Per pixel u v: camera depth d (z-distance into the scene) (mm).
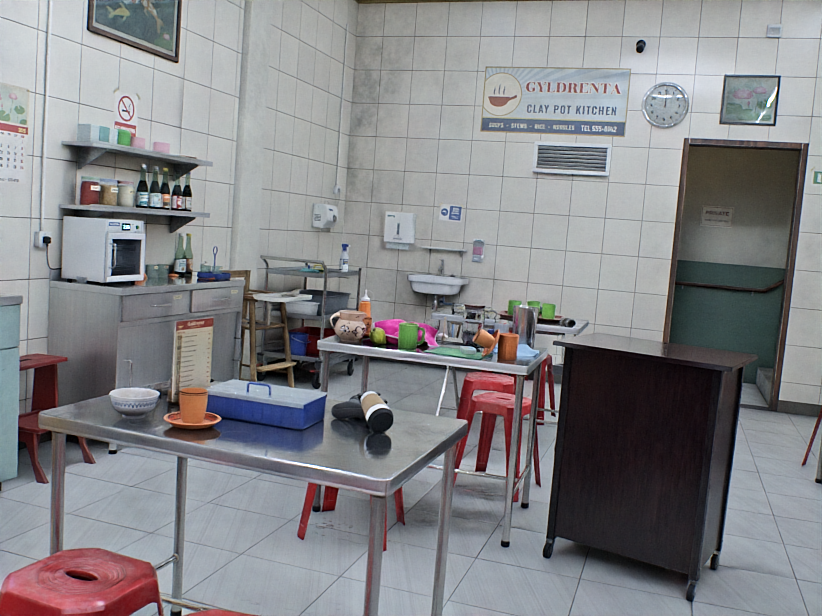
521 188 7008
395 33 7271
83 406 1967
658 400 2897
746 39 6346
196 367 2118
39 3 3806
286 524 3294
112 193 4240
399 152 7340
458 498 3785
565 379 3082
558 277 6961
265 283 6085
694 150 7818
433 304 7073
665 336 6711
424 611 2627
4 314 3249
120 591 1656
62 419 1847
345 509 3523
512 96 6973
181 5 4828
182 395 1836
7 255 3791
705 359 2851
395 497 3410
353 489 1605
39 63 3849
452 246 7244
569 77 6807
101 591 1649
